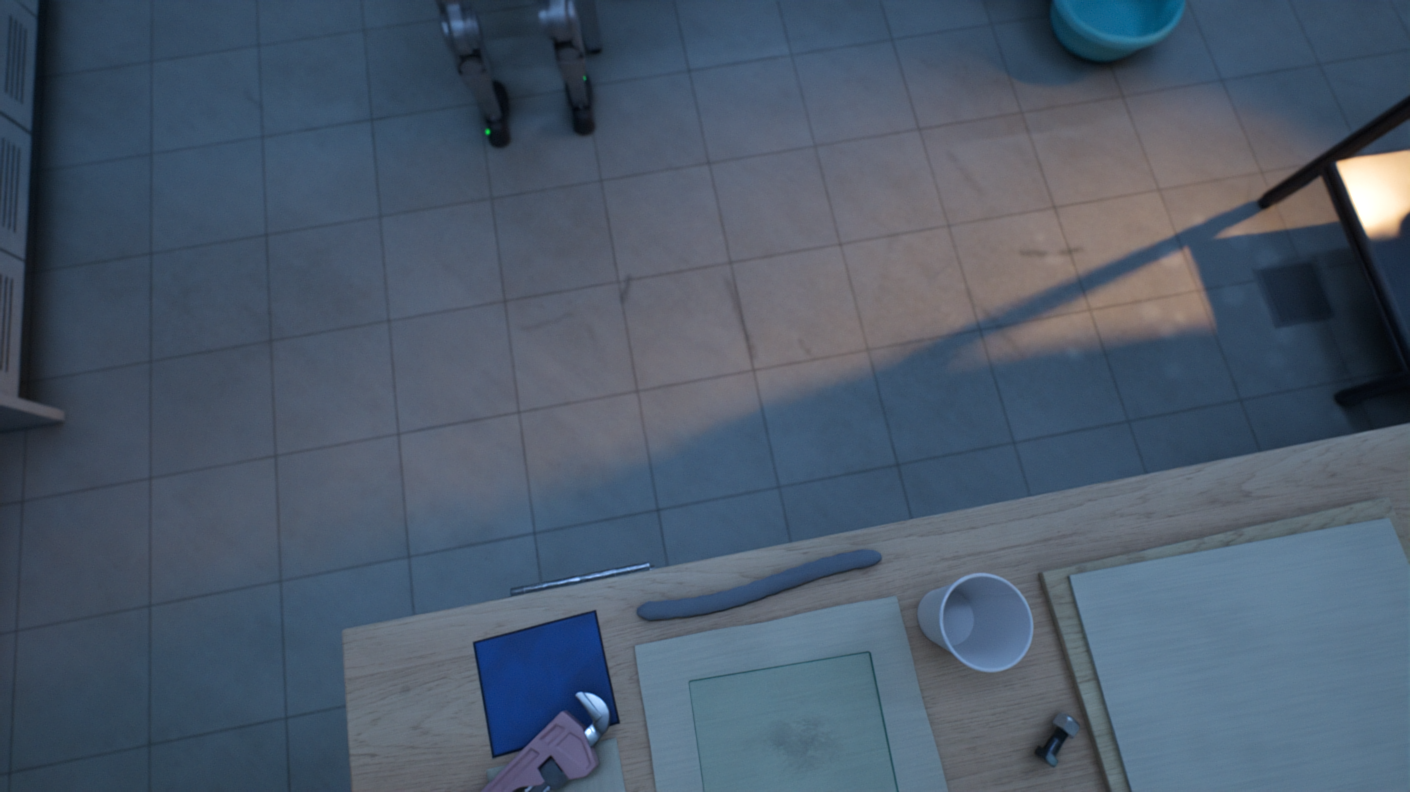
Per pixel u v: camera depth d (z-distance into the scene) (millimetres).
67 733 1572
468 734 752
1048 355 1813
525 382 1782
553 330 1817
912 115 1985
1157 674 756
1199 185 1939
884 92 2003
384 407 1763
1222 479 827
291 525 1689
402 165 1931
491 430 1751
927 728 753
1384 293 1631
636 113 1978
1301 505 821
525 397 1773
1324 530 796
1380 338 1833
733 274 1860
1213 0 2092
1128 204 1922
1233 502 821
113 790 1545
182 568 1662
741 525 1699
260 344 1800
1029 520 813
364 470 1723
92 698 1590
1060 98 2004
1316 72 2033
